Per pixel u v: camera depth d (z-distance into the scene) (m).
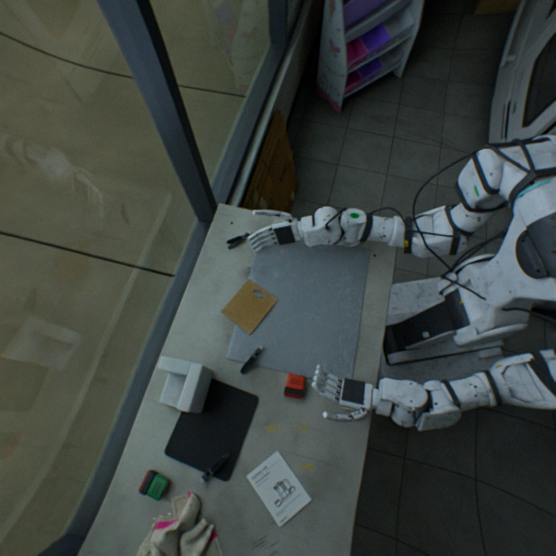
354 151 2.287
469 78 2.520
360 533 1.501
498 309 0.832
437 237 0.960
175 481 0.890
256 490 0.876
